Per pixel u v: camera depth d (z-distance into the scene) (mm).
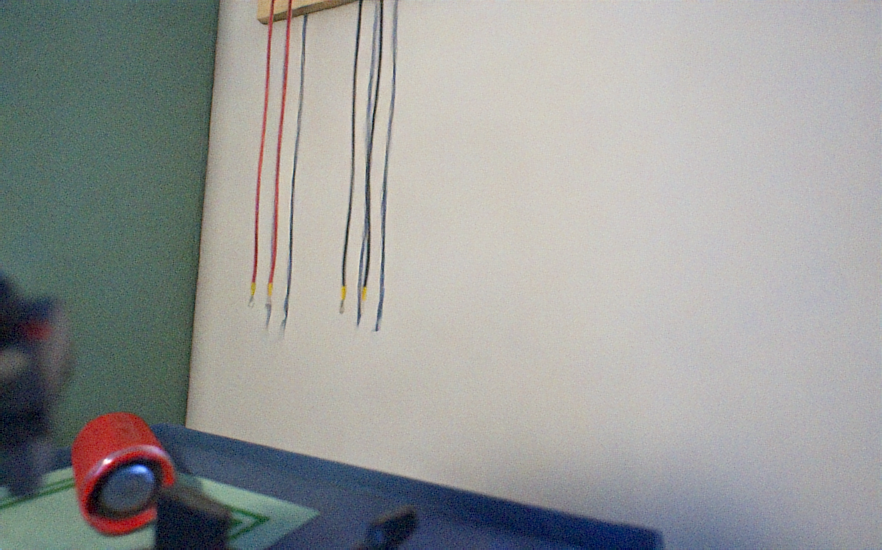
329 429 662
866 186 443
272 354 715
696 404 484
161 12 727
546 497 536
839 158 453
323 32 728
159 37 724
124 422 511
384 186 659
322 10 732
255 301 738
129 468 435
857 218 443
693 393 486
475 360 584
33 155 578
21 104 566
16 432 214
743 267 477
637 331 512
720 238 487
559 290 549
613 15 551
